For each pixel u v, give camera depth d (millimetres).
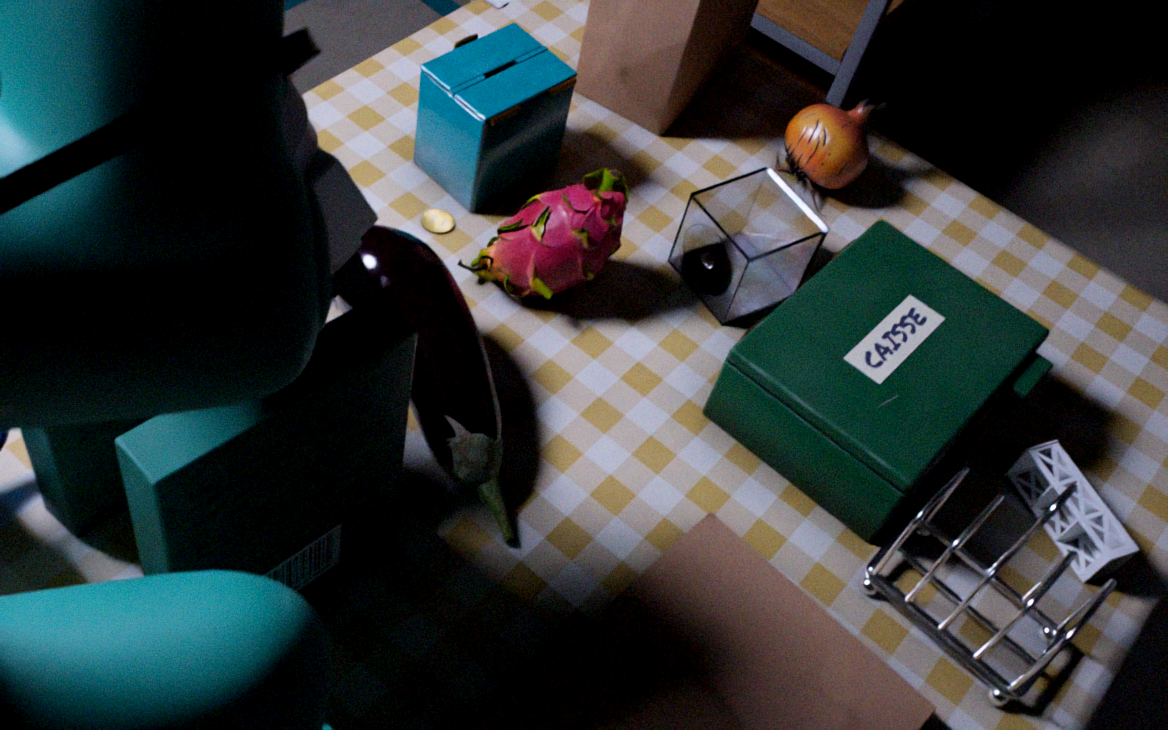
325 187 571
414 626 743
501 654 740
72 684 408
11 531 741
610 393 880
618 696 715
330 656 457
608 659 729
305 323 304
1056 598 833
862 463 796
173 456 543
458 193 967
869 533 827
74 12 272
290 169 302
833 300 865
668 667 732
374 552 769
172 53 277
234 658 422
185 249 282
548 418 857
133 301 280
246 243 287
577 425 857
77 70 273
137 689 412
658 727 708
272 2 294
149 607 428
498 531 793
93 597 432
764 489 849
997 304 889
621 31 1014
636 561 796
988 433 914
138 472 541
